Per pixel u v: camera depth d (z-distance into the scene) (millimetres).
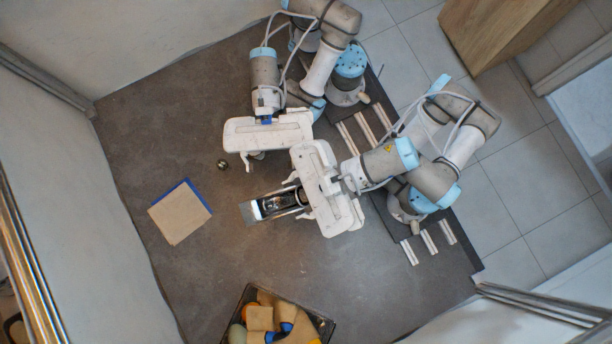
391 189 1054
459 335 983
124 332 892
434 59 2290
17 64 941
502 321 948
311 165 817
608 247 2063
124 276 1019
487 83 2266
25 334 1188
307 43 1048
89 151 1169
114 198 1205
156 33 1155
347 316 1188
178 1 1079
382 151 756
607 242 2118
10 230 647
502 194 2161
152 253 1218
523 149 2203
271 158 1267
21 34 908
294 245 1222
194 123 1286
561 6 1624
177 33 1212
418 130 973
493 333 899
